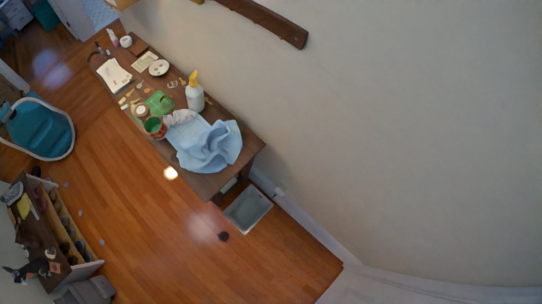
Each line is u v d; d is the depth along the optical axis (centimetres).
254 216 146.4
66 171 162.4
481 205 25.0
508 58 10.9
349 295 103.5
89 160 166.8
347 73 38.3
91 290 106.2
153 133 80.2
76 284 98.7
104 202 153.8
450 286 43.9
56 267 89.5
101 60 107.2
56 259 94.4
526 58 8.1
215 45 68.2
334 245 124.7
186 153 85.6
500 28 10.0
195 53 83.9
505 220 19.2
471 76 17.8
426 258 52.7
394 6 21.8
